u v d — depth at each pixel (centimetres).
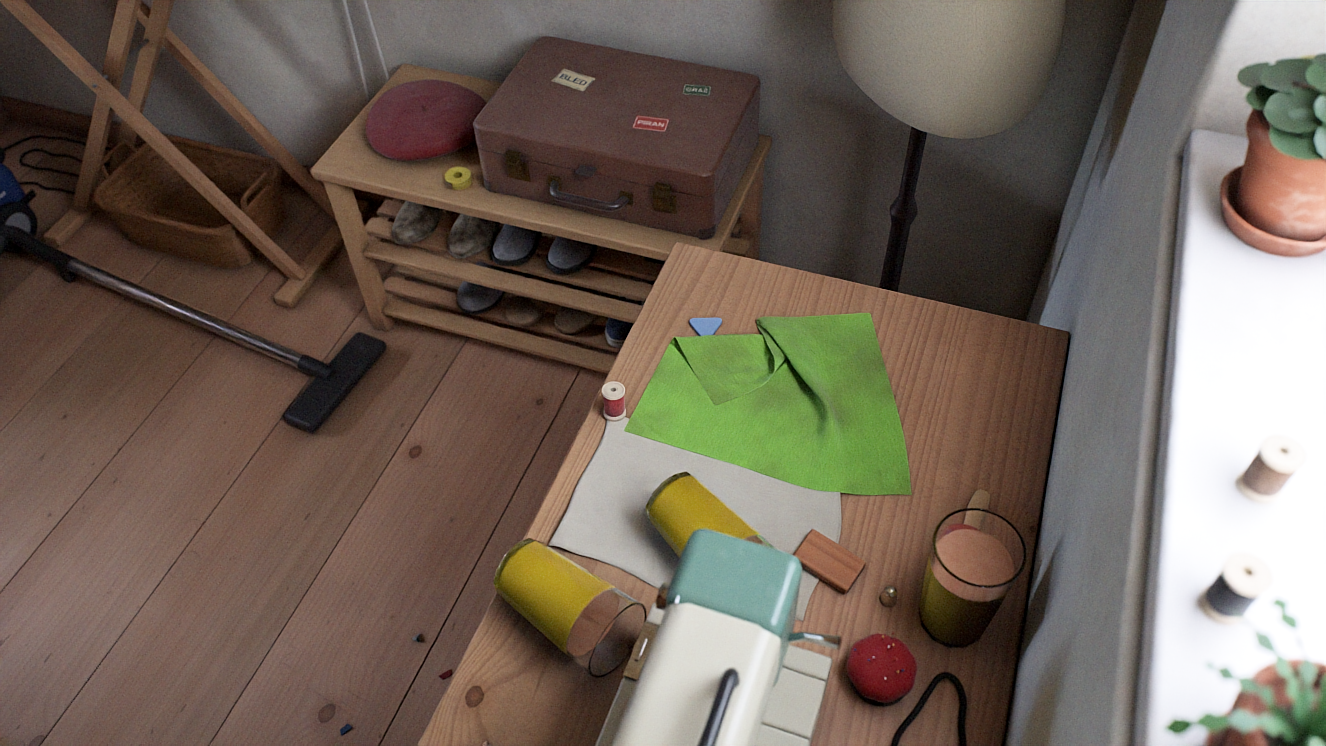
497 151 193.9
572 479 126.0
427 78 226.8
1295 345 79.7
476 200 201.2
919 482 124.4
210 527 211.7
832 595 115.4
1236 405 76.3
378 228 229.6
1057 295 171.1
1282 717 54.7
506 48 221.2
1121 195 125.4
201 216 270.0
